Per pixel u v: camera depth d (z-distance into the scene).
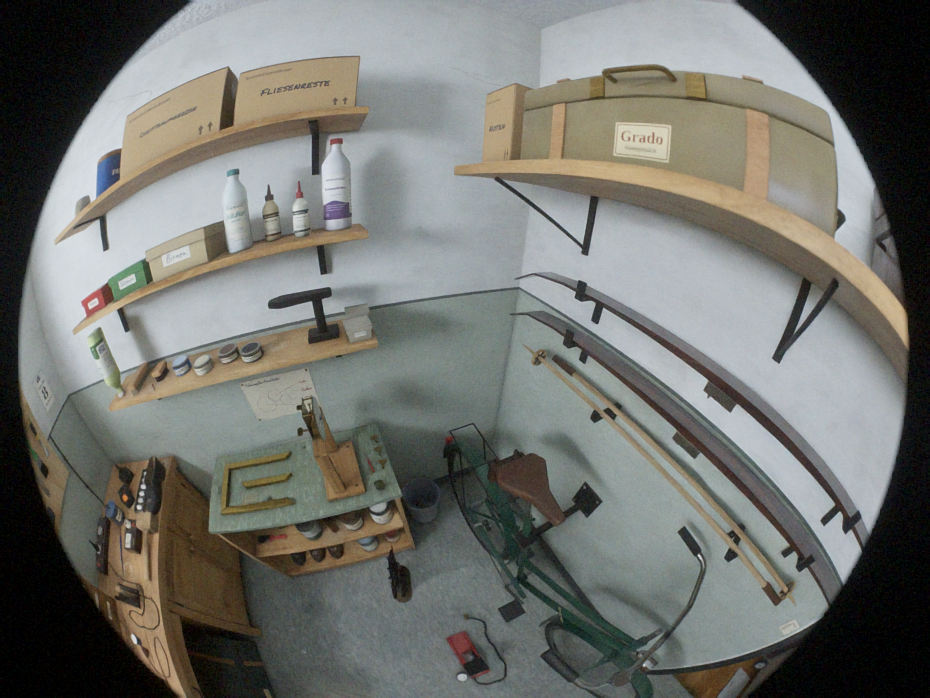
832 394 0.172
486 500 1.296
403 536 1.357
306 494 0.852
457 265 0.998
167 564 0.373
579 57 0.481
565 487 1.134
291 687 0.401
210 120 0.261
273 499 0.798
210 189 0.460
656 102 0.183
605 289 0.778
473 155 0.784
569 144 0.340
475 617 1.019
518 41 0.538
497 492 1.020
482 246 0.999
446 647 0.853
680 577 0.534
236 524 0.659
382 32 0.395
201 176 0.420
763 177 0.112
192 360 0.626
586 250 0.791
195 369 0.557
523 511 1.545
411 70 0.525
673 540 0.596
